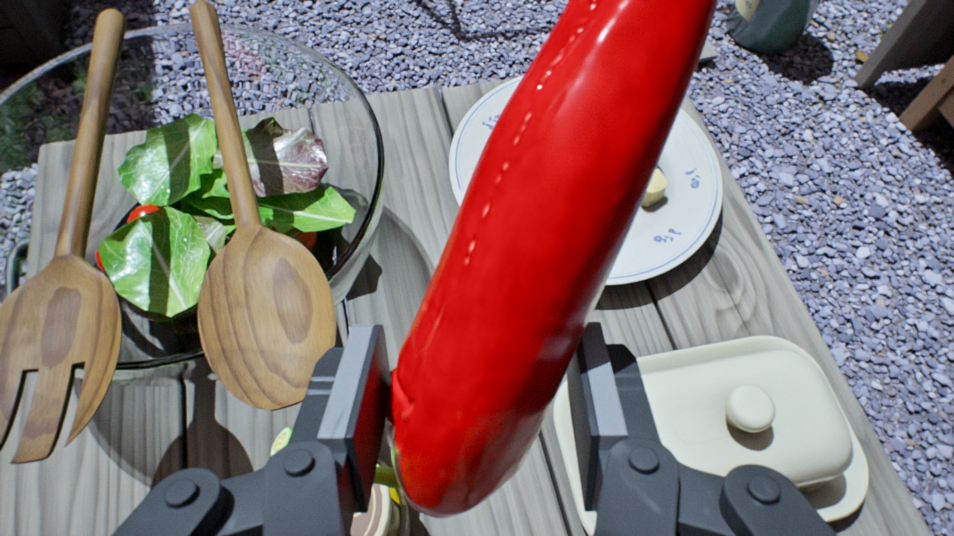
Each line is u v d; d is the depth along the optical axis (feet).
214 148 1.343
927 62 5.301
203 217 1.244
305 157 1.347
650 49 0.361
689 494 0.356
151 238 1.212
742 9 5.374
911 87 5.406
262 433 1.190
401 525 0.963
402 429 0.441
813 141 5.049
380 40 5.421
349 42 5.385
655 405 1.063
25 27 4.535
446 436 0.410
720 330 1.347
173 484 0.346
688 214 1.426
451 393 0.400
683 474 0.368
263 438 1.186
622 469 0.352
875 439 1.244
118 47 1.185
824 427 1.059
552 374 0.414
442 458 0.419
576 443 0.454
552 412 1.239
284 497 0.343
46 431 0.829
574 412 0.464
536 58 0.399
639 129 0.363
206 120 1.376
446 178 1.514
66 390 0.864
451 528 1.122
